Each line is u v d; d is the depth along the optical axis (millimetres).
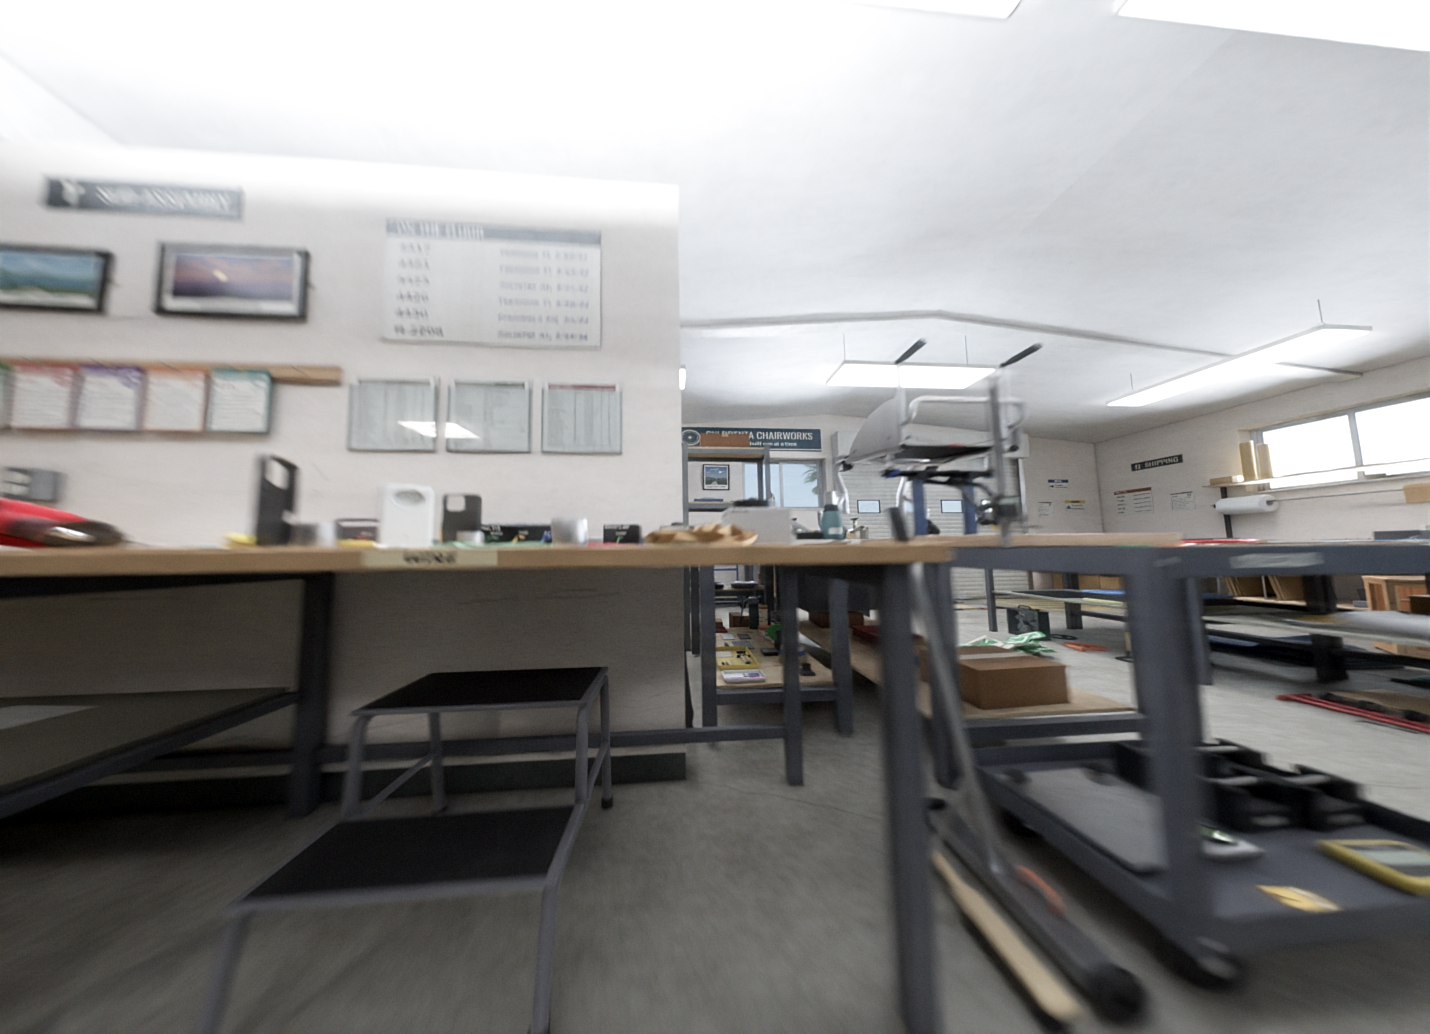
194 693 911
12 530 515
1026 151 1703
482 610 1067
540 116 1382
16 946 633
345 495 1062
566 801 988
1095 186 1899
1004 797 794
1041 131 1621
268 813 954
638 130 1460
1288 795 729
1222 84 1483
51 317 1037
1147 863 619
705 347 3075
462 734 1036
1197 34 1339
